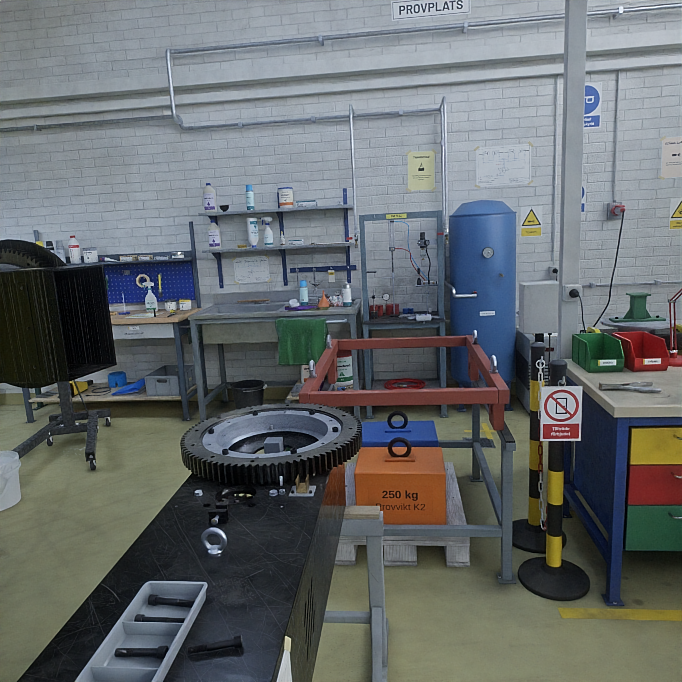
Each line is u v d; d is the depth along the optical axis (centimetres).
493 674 187.5
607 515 230.3
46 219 499.9
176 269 491.9
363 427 306.3
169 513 131.8
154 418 474.6
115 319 452.0
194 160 476.2
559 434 217.0
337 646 203.8
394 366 493.6
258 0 446.1
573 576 230.0
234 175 475.2
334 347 311.2
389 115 452.9
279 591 101.0
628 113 434.6
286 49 451.1
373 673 176.5
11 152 491.2
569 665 189.6
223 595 100.6
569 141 256.8
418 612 219.5
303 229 478.1
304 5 443.3
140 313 478.7
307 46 449.1
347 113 456.0
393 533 236.6
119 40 463.1
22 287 187.3
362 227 427.6
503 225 411.1
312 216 475.2
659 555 247.7
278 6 445.4
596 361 244.5
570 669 187.9
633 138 437.7
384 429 301.6
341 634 209.8
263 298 492.0
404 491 249.2
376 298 483.4
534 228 458.3
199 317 434.9
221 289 496.0
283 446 174.2
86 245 500.9
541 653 195.4
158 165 480.1
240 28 451.6
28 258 213.6
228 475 144.2
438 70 442.6
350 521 178.8
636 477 209.8
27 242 217.7
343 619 187.8
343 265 478.6
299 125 461.7
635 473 209.6
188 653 86.1
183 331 465.4
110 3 458.1
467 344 312.8
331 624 215.4
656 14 419.5
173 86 453.6
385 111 452.6
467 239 416.5
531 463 258.5
